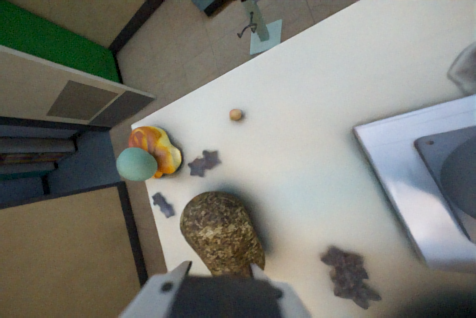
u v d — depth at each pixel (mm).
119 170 229
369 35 155
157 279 73
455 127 126
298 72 190
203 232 169
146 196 1718
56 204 1403
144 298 61
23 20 1178
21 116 1309
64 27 1396
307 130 191
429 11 135
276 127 209
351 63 164
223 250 169
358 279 173
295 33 846
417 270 152
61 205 1427
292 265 214
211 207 184
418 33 139
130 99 1400
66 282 1321
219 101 252
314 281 201
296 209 205
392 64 149
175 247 341
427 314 151
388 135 146
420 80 141
